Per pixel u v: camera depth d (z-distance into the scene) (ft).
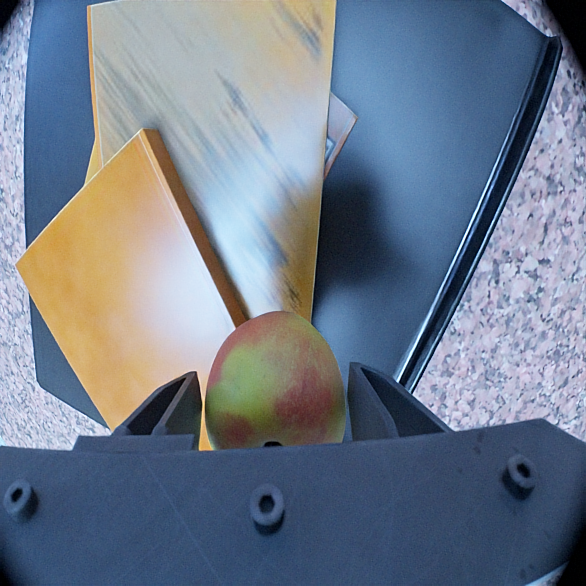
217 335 0.600
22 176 0.726
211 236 0.583
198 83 0.494
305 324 0.401
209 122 0.513
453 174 0.562
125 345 0.649
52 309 0.654
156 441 0.175
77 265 0.601
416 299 0.657
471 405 0.733
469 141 0.538
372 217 0.616
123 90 0.517
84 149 0.665
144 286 0.590
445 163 0.559
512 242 0.591
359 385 0.341
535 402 0.701
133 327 0.628
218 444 0.366
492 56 0.484
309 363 0.357
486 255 0.610
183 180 0.555
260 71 0.475
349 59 0.529
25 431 1.104
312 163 0.510
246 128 0.508
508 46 0.472
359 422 0.344
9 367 0.991
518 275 0.611
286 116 0.492
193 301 0.583
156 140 0.517
